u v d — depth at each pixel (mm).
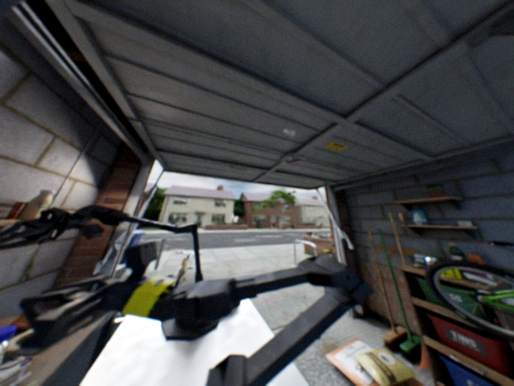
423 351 1040
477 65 512
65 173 757
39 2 554
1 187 528
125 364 349
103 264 861
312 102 674
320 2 371
